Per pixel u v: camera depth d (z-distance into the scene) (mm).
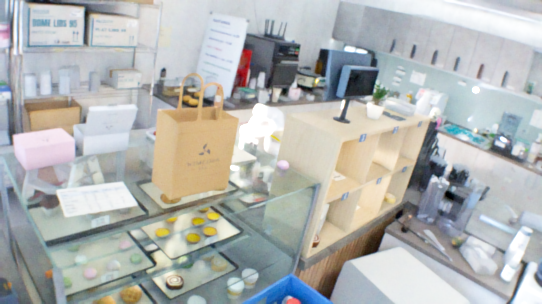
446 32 4565
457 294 1562
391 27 5106
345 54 1503
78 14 2722
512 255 1775
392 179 2307
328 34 5773
